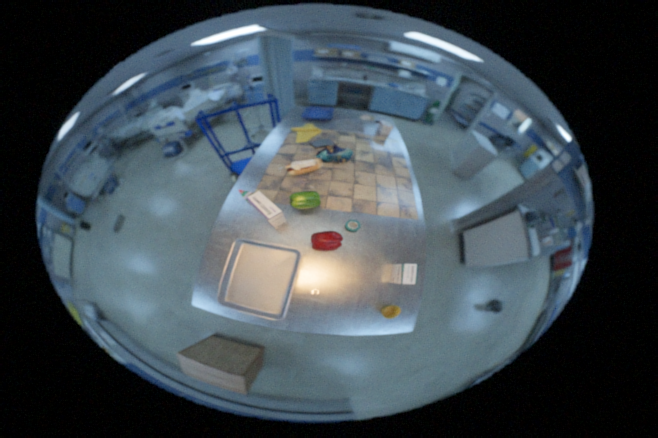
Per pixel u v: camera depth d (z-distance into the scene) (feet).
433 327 3.107
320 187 2.175
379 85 6.397
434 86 5.912
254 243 1.726
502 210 2.739
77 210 3.967
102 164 4.369
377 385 1.675
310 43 3.953
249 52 4.498
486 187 6.096
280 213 1.549
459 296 3.602
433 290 3.836
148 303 3.132
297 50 4.722
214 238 1.798
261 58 2.631
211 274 1.574
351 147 2.633
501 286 3.457
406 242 1.811
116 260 3.748
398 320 1.322
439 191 5.726
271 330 3.293
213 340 2.557
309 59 5.676
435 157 6.877
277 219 1.625
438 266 4.235
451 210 5.286
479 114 6.680
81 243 3.555
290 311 1.412
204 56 3.737
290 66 4.233
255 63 5.844
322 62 5.930
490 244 3.097
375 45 3.454
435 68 4.048
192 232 4.705
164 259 4.141
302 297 1.500
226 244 1.768
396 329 1.257
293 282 1.468
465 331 2.695
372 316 1.374
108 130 5.212
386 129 2.698
